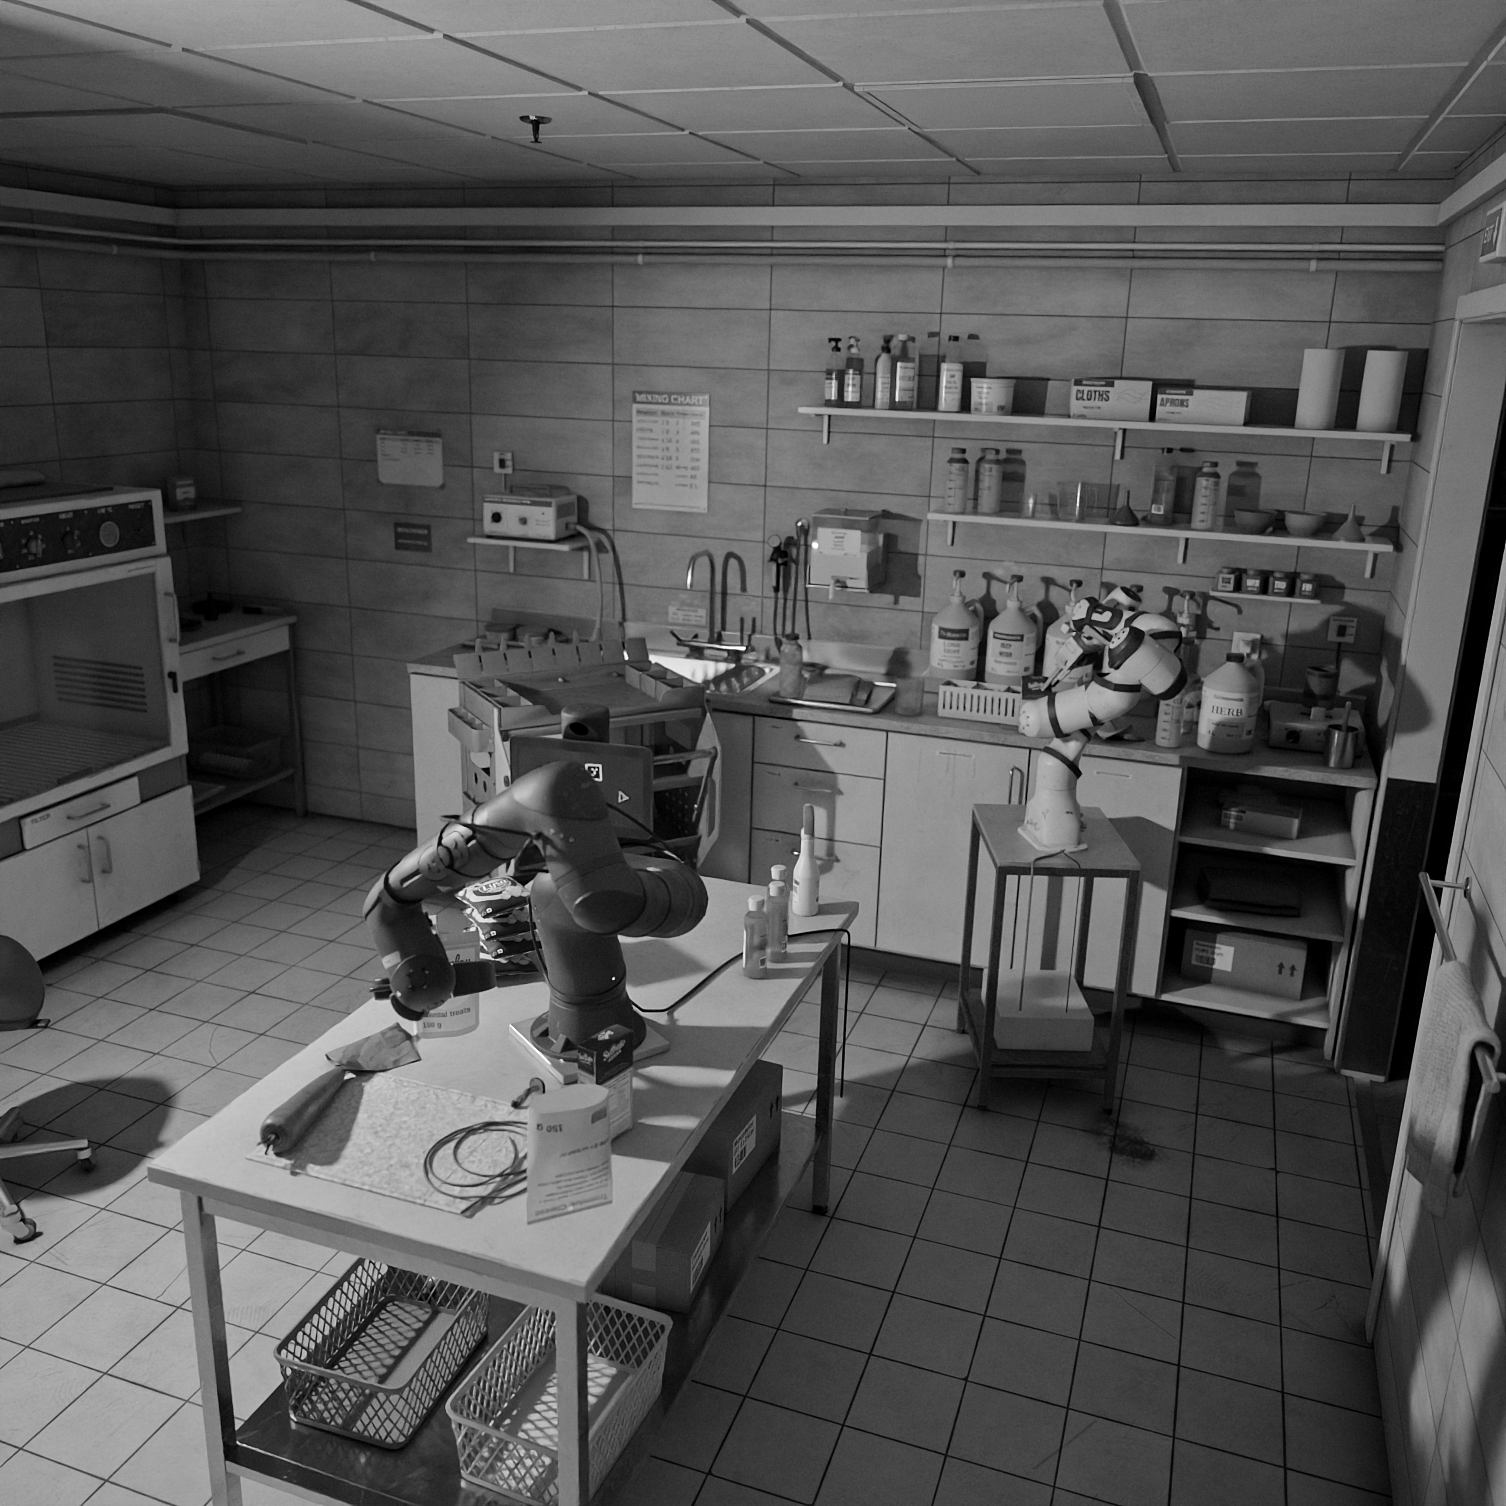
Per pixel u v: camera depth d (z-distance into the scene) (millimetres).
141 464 5320
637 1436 2288
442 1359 2440
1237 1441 2625
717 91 2948
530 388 5008
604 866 1812
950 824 4248
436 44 2545
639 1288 2591
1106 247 4185
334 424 5332
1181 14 2157
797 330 4618
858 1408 2679
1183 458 4305
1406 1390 2492
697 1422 2633
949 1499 2474
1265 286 4102
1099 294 4265
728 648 4918
